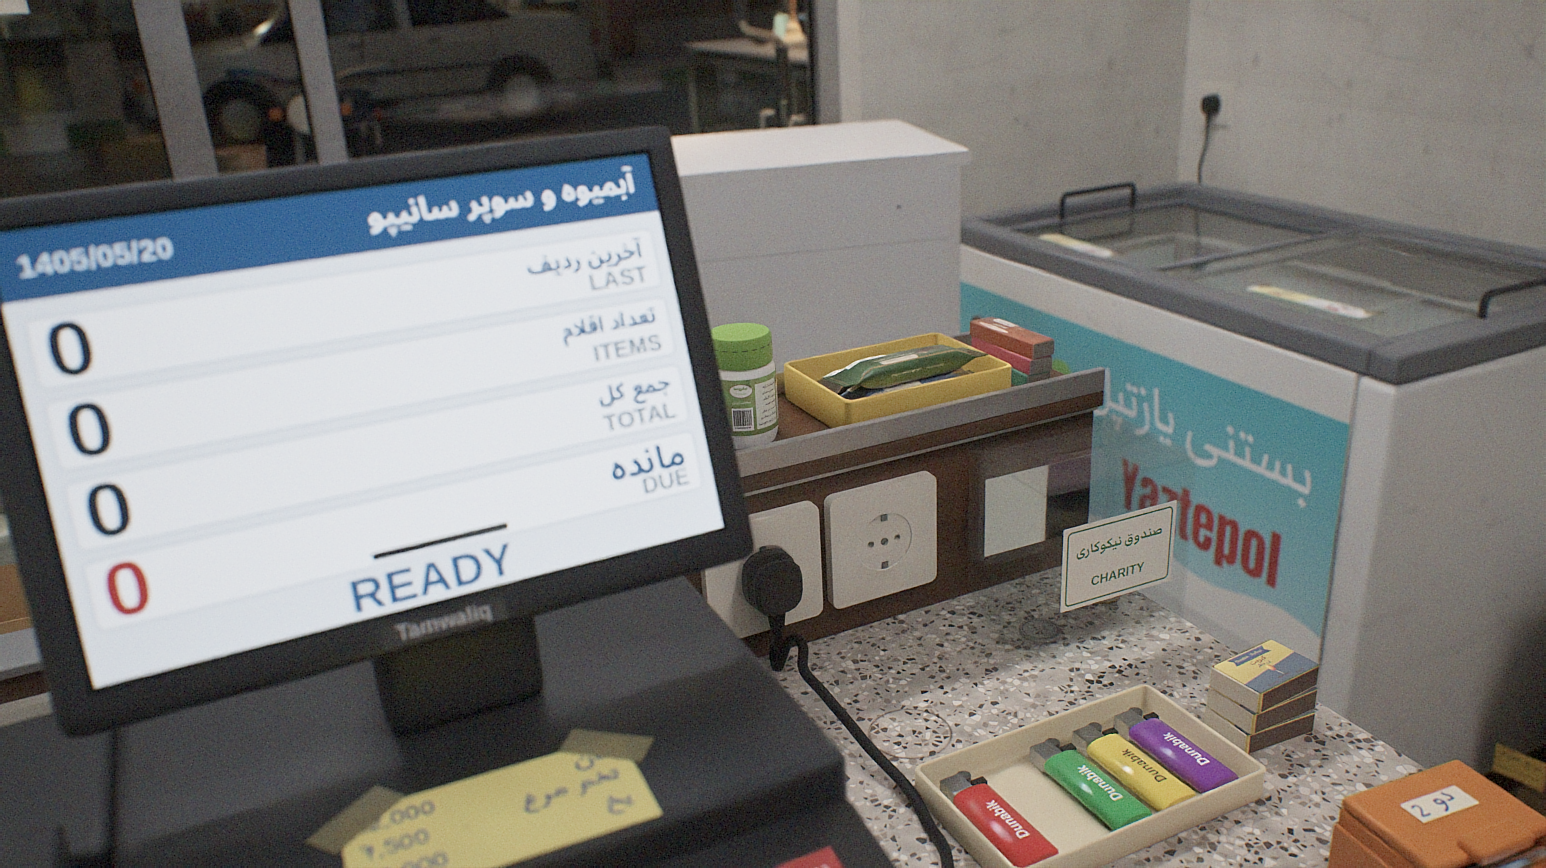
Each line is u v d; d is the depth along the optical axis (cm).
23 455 39.0
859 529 83.1
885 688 79.9
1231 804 66.8
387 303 43.4
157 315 40.5
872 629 86.9
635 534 46.8
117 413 40.0
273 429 41.8
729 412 80.6
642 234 47.1
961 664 82.1
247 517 41.4
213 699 41.1
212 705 48.6
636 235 47.0
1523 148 199.8
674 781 42.7
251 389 41.6
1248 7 244.0
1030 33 242.5
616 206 46.7
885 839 66.5
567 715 46.7
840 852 42.1
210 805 42.7
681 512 47.5
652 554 47.1
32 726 47.9
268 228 41.9
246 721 47.4
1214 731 70.7
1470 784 58.5
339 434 42.6
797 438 78.4
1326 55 230.0
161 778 44.3
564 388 45.8
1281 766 70.6
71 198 39.7
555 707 47.3
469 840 40.3
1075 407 87.8
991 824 65.1
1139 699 75.6
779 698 47.1
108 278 39.9
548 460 45.5
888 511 83.7
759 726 45.4
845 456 80.3
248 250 41.6
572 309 46.0
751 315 171.0
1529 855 54.8
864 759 73.1
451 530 44.1
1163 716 74.4
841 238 169.6
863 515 82.9
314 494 42.3
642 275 47.1
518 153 45.4
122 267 40.1
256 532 41.5
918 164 168.0
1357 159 228.6
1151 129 263.5
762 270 169.0
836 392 86.9
